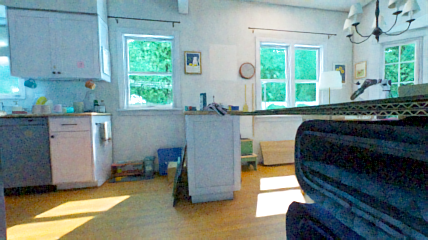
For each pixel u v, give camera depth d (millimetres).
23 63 2358
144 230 1472
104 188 2355
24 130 2127
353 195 342
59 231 1482
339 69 3673
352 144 339
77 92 2771
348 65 3724
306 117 1940
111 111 2876
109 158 2783
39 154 2167
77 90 2770
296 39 3467
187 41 3066
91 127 2286
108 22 2817
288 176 2666
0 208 1049
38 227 1542
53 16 2397
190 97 3113
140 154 2989
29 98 2652
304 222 481
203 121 1857
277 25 3378
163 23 2978
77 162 2259
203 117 1847
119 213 1739
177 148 3056
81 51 2484
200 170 1871
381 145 261
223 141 1907
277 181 2478
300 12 3461
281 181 2475
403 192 273
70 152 2239
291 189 2208
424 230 240
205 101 2123
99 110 2722
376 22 1952
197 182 1870
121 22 2853
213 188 1898
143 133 2985
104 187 2388
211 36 3143
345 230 353
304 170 479
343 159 469
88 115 2245
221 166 1914
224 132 1905
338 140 361
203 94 2114
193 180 1853
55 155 2202
